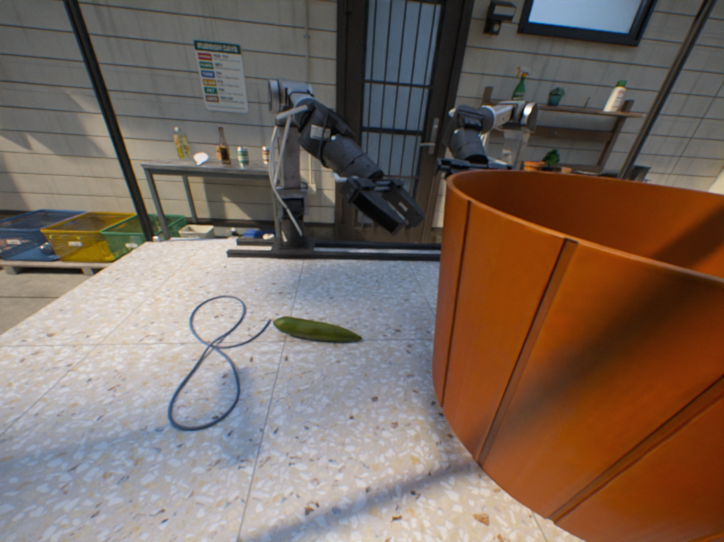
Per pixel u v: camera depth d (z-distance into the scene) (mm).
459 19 1895
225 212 2394
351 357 509
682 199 371
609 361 160
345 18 1828
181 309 597
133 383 431
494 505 323
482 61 2012
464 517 311
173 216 2295
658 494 183
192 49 1852
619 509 206
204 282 696
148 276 703
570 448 204
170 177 2224
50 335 507
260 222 2459
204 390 429
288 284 715
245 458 348
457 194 239
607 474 199
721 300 119
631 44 2010
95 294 623
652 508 192
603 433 182
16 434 355
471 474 350
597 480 207
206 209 2369
